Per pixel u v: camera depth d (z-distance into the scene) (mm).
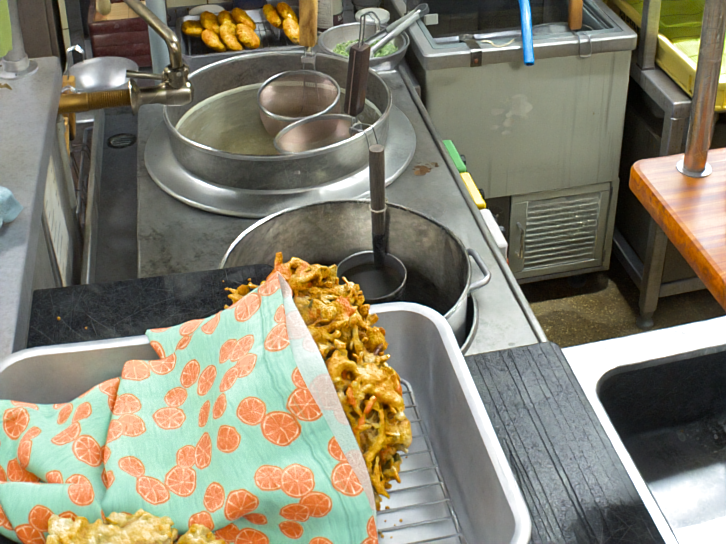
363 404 743
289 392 715
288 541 705
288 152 1650
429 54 2073
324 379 723
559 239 2383
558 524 762
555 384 909
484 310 1376
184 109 1805
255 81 1919
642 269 2369
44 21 2342
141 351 834
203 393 762
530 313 1361
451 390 818
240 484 685
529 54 2087
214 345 785
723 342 1135
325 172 1612
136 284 1029
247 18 2200
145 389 778
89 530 640
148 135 1796
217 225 1548
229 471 693
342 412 723
